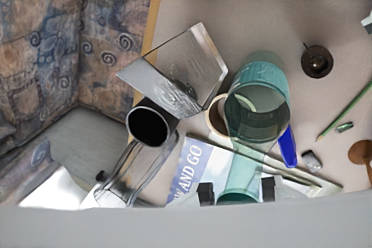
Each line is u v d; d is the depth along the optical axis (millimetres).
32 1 502
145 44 430
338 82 357
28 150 550
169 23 395
